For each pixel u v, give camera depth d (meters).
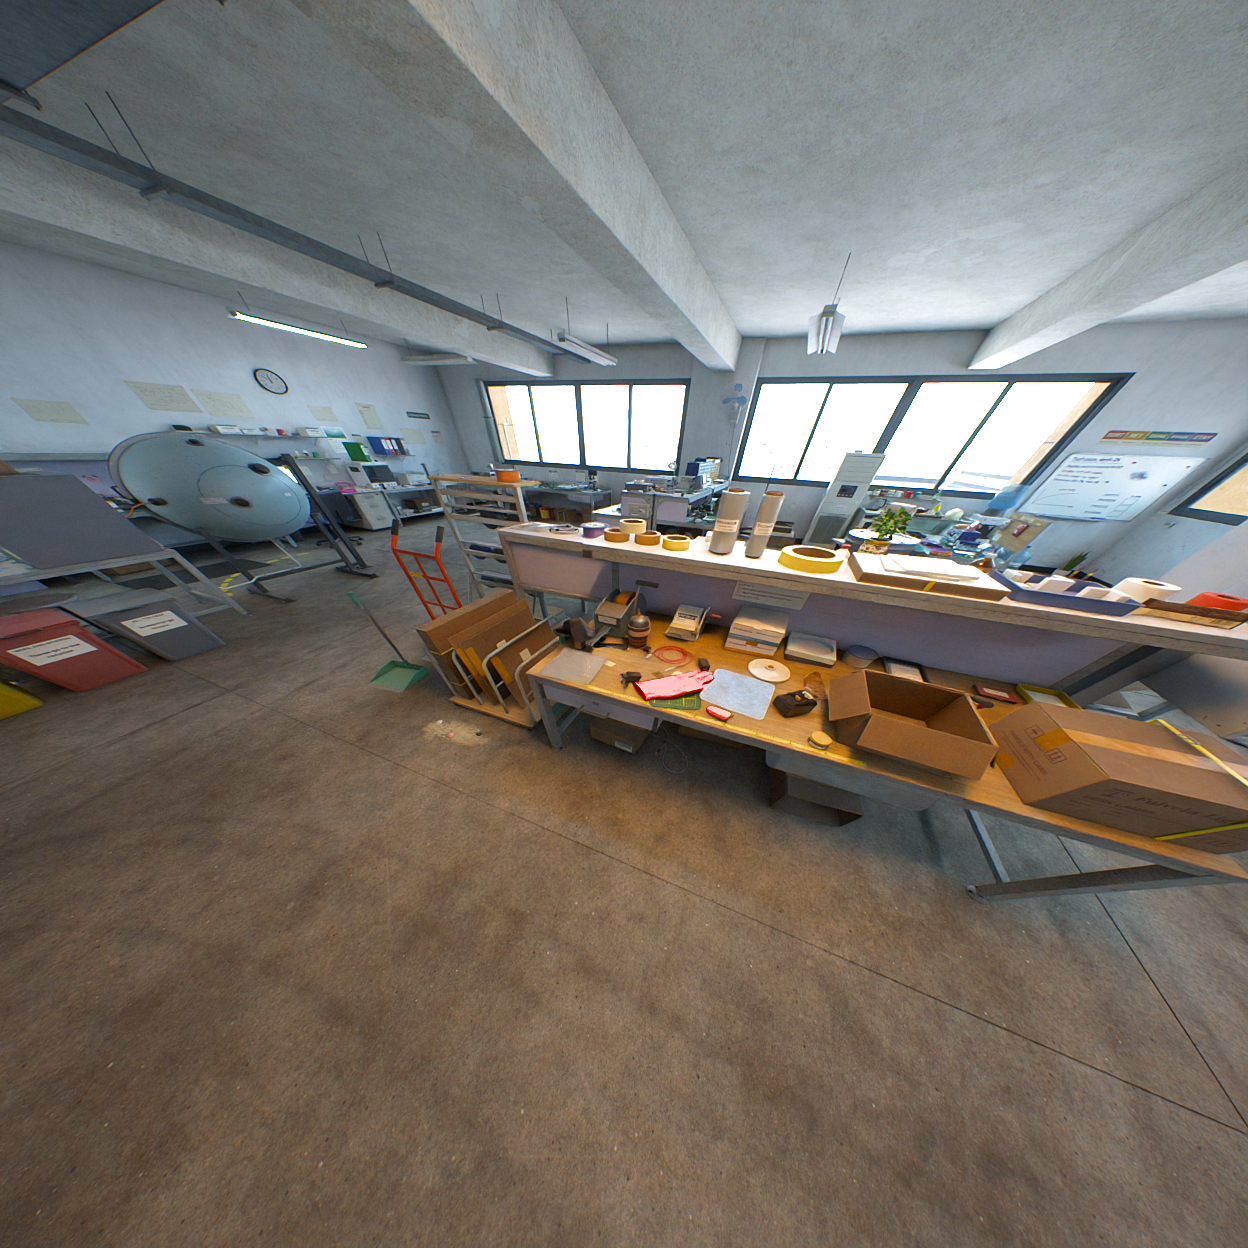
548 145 1.165
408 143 1.564
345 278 2.755
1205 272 1.673
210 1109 0.757
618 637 1.400
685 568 1.137
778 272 2.541
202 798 1.386
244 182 1.864
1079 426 3.703
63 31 0.957
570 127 1.213
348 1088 0.789
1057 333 2.541
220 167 1.764
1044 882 0.992
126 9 0.899
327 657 2.281
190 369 3.564
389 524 5.318
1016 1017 0.934
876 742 0.820
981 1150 0.752
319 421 4.634
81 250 2.704
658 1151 0.735
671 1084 0.813
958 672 1.294
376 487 5.171
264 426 4.188
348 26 0.822
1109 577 4.173
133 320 3.188
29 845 1.208
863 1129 0.769
